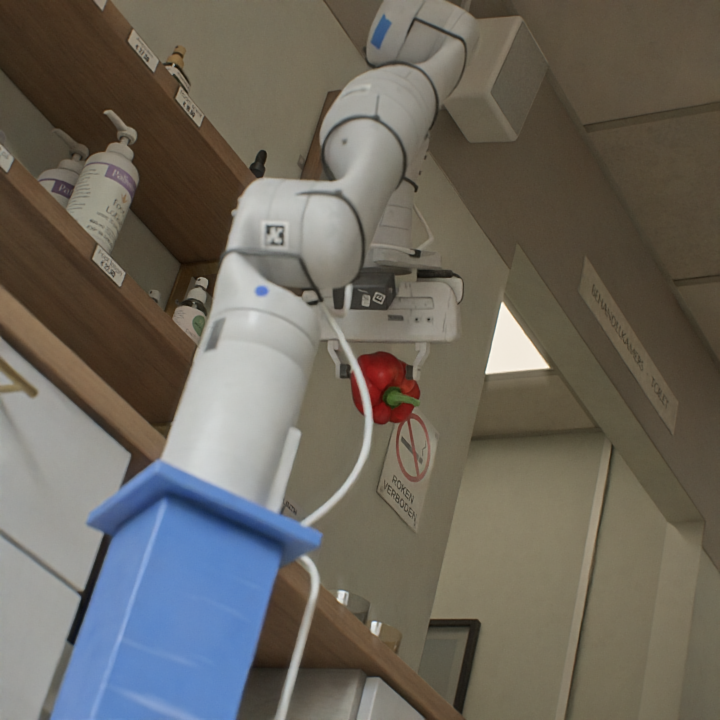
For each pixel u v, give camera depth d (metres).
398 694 1.927
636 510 4.284
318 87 2.727
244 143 2.524
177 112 2.055
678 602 4.065
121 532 1.236
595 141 3.690
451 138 3.122
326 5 2.773
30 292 1.962
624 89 3.526
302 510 2.553
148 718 1.106
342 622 1.803
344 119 1.472
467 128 3.023
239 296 1.300
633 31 3.374
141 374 2.073
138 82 2.022
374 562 2.748
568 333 3.583
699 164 3.675
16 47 2.018
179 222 2.262
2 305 1.386
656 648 4.020
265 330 1.279
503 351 4.262
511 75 2.972
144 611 1.133
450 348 3.052
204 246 2.298
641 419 3.841
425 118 1.545
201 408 1.245
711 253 3.939
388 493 2.799
